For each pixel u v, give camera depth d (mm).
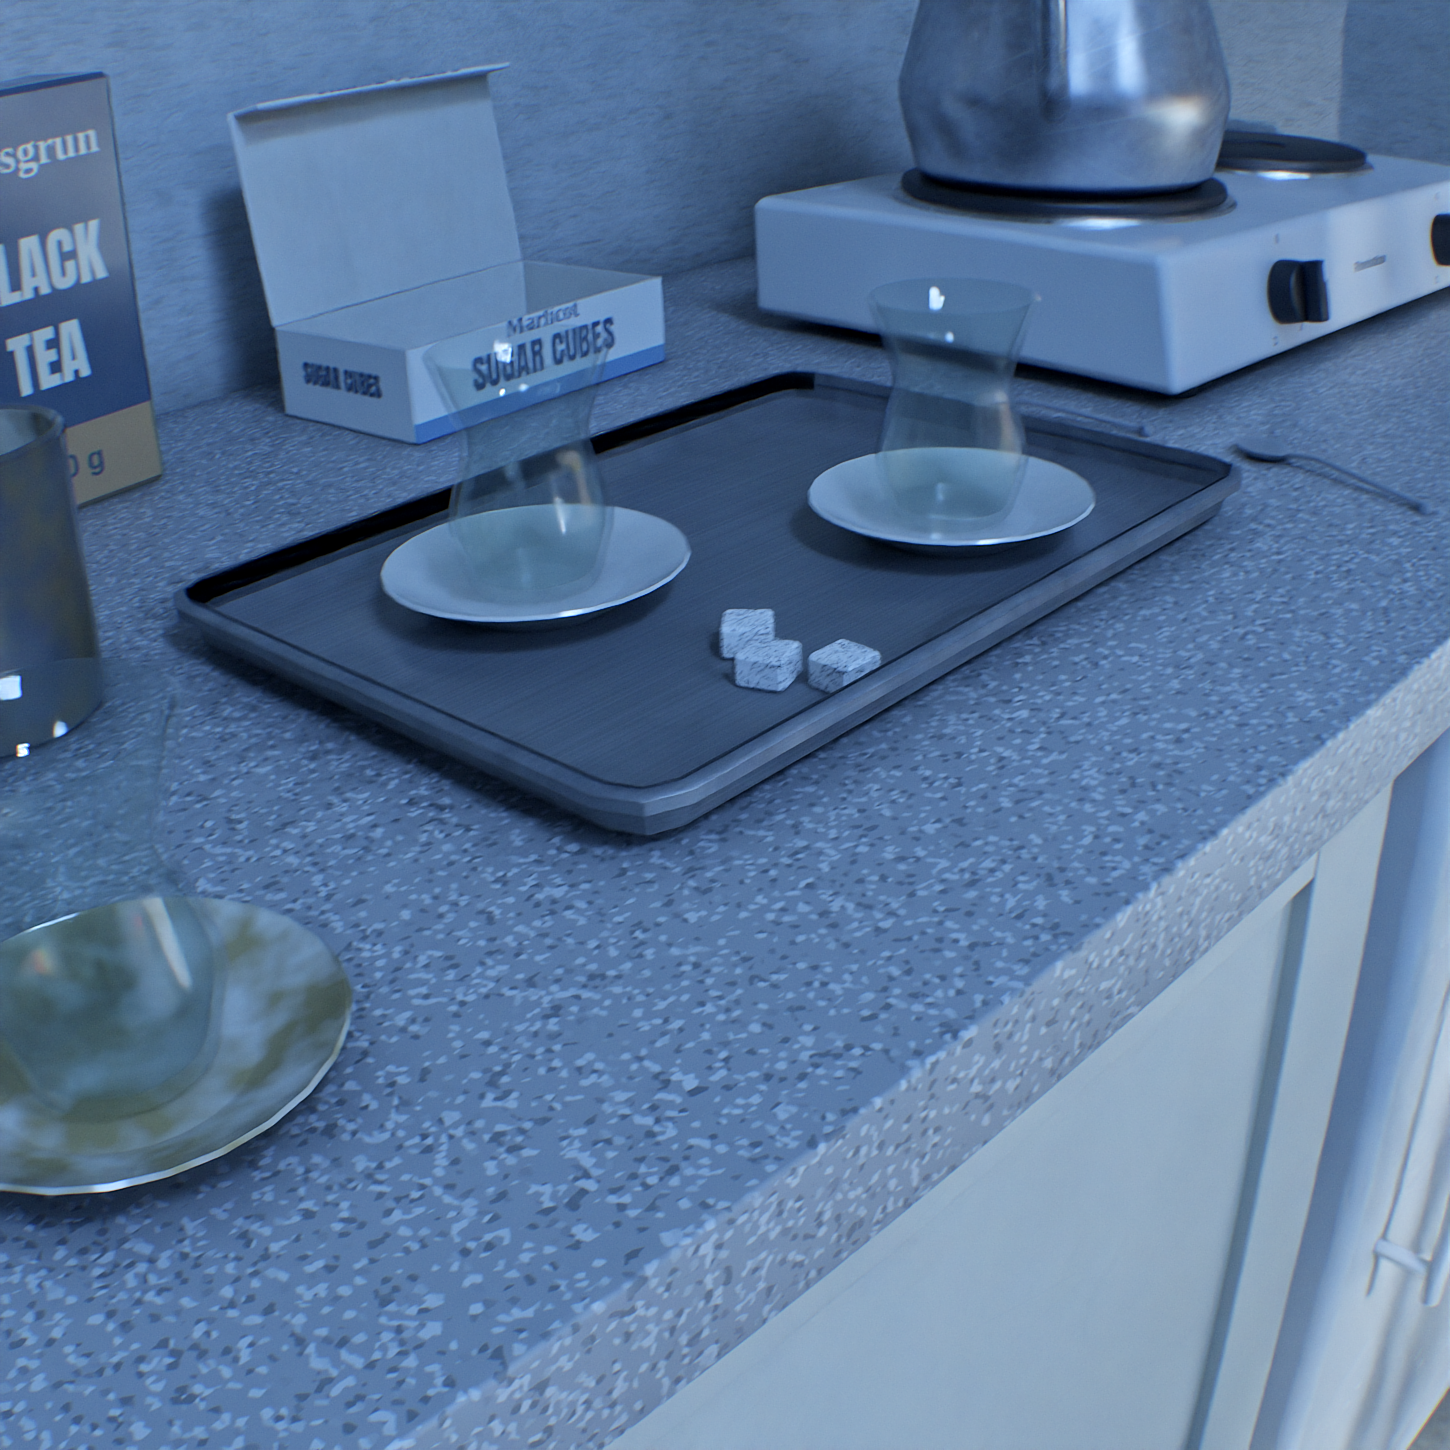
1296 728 480
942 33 807
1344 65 1230
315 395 790
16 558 467
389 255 837
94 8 731
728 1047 359
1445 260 954
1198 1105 619
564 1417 294
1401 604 559
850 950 390
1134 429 735
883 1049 356
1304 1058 676
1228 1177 676
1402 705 514
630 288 830
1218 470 638
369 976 385
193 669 544
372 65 859
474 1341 284
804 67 1101
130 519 685
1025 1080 389
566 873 424
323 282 809
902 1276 480
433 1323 288
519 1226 310
